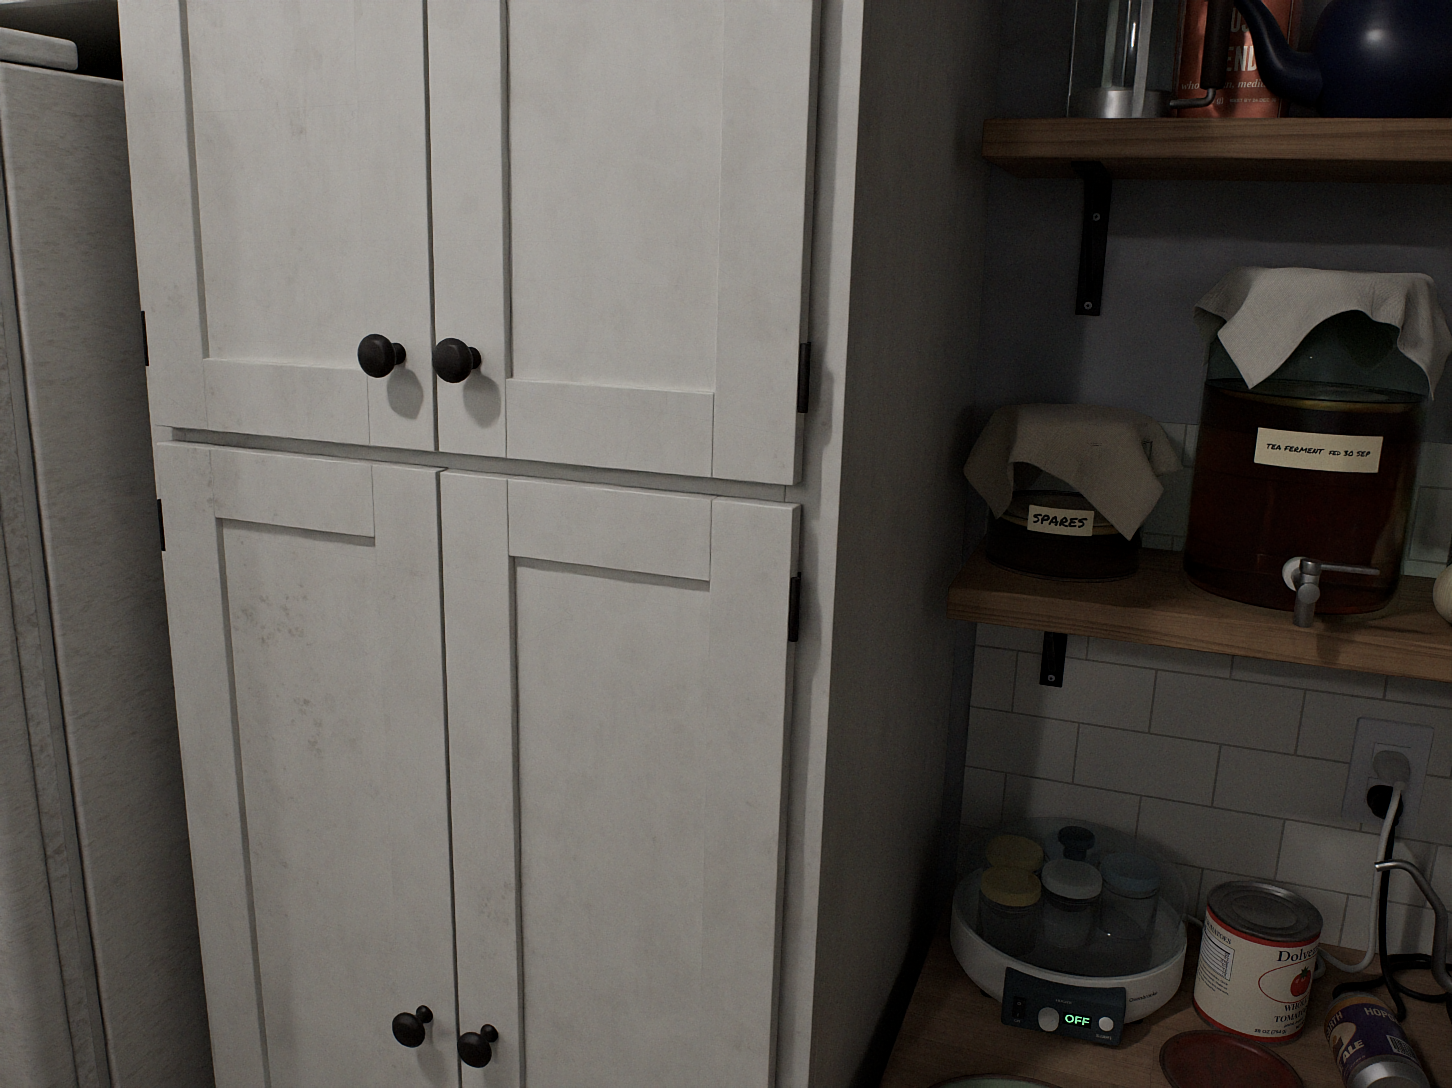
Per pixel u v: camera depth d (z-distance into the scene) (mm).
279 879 1013
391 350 815
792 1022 873
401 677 907
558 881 906
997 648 1327
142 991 1062
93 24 1122
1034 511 1093
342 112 827
